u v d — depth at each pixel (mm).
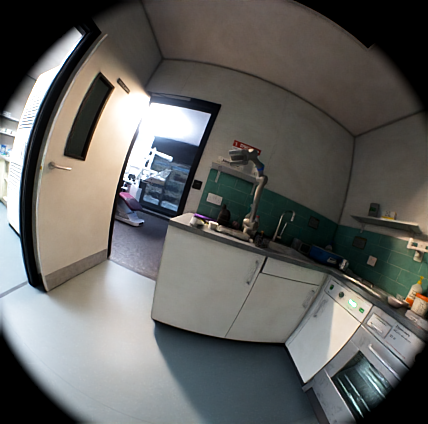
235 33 602
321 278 831
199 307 837
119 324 746
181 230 753
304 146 1239
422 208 394
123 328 733
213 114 1170
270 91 1128
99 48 320
